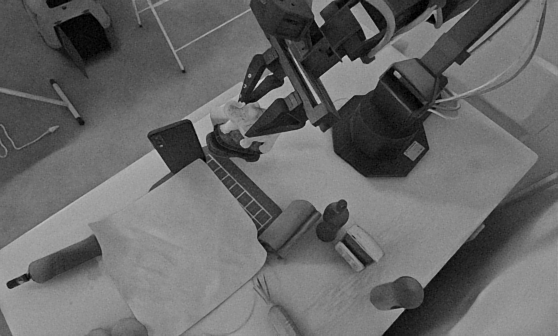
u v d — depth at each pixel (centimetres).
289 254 57.1
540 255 51.9
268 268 56.0
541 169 81.0
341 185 63.1
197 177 62.5
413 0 30.8
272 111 35.4
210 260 55.9
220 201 60.7
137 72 183.9
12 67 183.4
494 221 88.0
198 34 197.9
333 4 31.5
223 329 51.7
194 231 58.1
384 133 58.6
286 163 65.0
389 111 58.3
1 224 144.2
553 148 75.6
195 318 52.1
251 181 62.7
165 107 173.8
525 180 86.5
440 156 66.5
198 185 62.0
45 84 178.7
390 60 77.7
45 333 50.9
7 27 196.9
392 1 30.6
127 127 167.8
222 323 52.1
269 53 37.5
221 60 189.2
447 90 70.4
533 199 77.4
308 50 32.1
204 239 57.5
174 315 52.3
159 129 49.6
